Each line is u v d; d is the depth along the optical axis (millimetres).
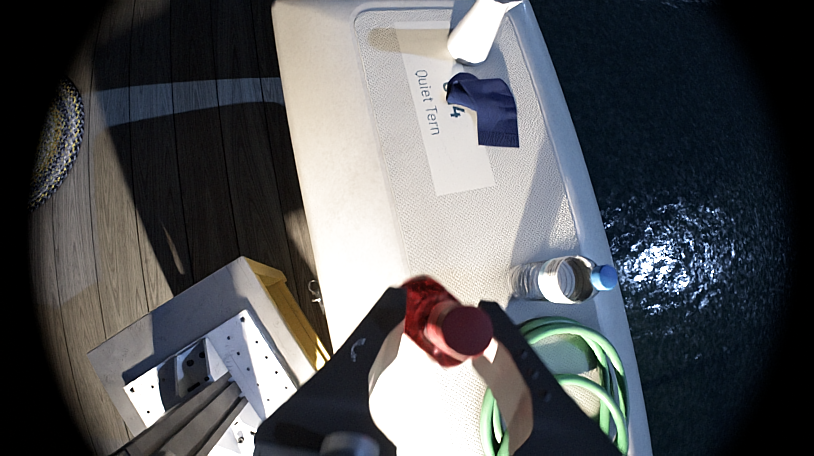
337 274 494
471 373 474
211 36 1075
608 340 503
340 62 506
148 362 503
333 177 496
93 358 480
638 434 530
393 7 539
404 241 481
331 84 501
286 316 864
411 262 478
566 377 491
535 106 571
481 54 531
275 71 1109
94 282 883
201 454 321
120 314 890
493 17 461
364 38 516
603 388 495
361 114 499
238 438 501
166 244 951
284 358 555
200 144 1017
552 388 122
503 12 456
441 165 512
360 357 121
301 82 523
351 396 107
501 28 583
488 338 124
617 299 563
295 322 867
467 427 460
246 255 1002
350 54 509
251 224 1019
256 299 560
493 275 504
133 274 916
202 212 990
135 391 482
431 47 541
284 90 551
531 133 560
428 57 537
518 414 125
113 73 977
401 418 451
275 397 533
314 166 511
